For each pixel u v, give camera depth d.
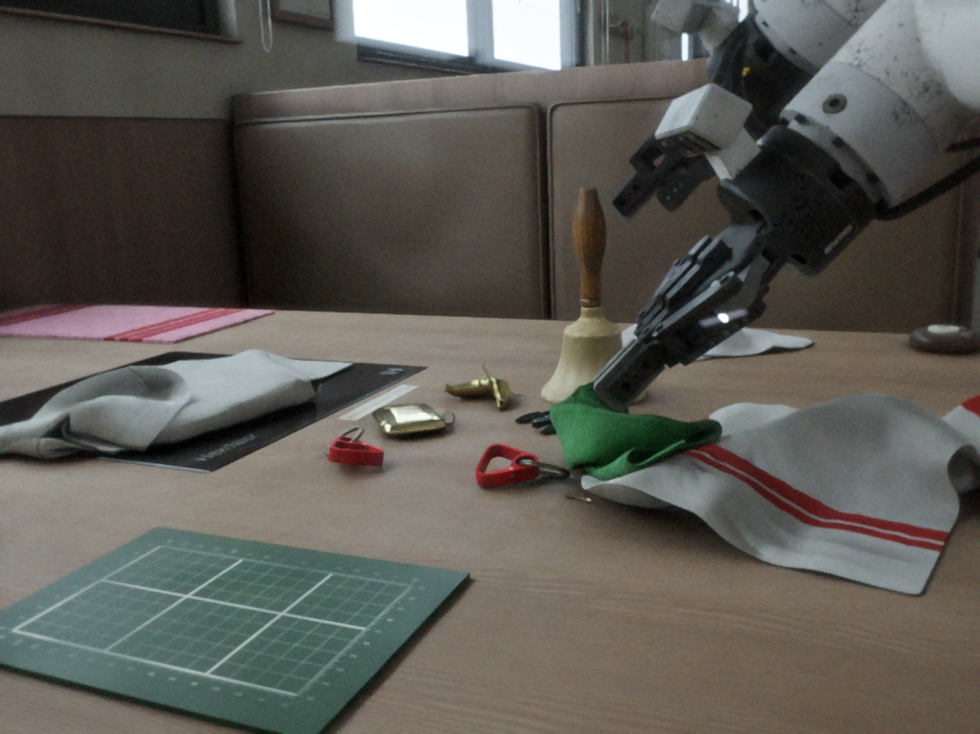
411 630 0.370
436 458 0.590
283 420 0.690
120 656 0.358
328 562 0.436
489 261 1.582
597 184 1.477
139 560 0.446
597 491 0.482
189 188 1.712
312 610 0.390
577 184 1.493
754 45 0.626
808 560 0.418
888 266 1.331
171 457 0.612
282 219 1.733
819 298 1.381
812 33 0.602
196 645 0.364
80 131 1.474
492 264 1.580
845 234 0.483
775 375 0.765
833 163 0.468
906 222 1.311
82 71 1.469
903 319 1.341
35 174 1.401
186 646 0.364
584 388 0.528
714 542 0.448
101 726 0.317
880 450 0.490
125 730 0.315
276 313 1.181
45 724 0.319
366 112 1.626
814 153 0.471
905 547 0.429
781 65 0.620
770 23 0.614
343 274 1.704
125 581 0.423
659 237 1.455
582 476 0.523
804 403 0.679
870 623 0.365
